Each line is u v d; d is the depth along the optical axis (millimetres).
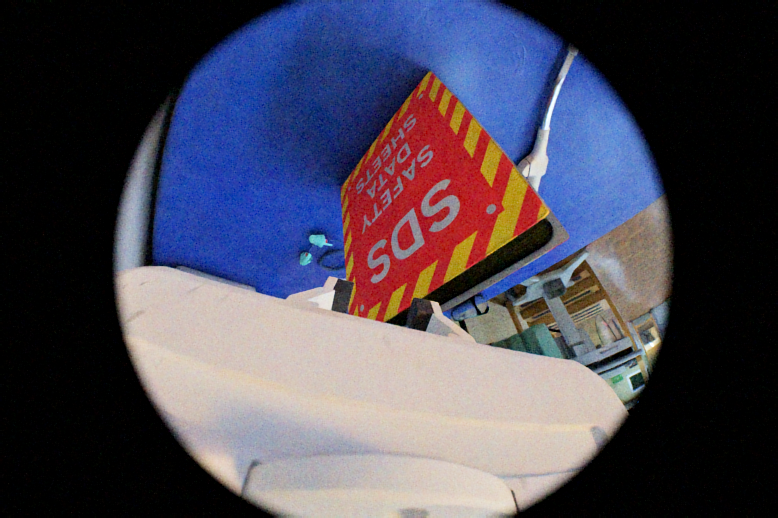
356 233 371
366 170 404
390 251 289
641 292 3544
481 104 388
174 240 504
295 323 77
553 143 470
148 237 550
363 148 422
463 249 206
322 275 716
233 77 293
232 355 58
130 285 64
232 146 373
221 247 551
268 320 74
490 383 76
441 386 69
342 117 373
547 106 384
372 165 391
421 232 254
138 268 73
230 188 434
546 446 59
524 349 1329
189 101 299
